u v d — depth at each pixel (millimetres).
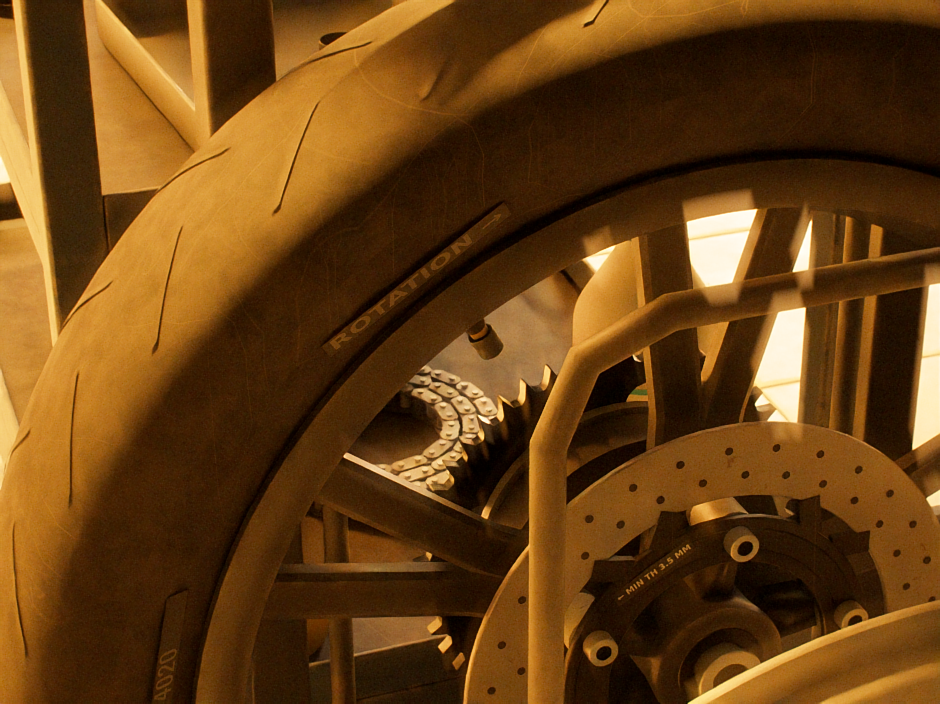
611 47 778
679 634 907
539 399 979
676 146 807
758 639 922
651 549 885
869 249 1036
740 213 2240
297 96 813
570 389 660
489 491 990
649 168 815
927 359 1962
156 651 815
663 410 914
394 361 809
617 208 814
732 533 892
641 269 884
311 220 766
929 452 974
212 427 779
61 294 1036
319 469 817
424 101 774
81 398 802
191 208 805
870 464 906
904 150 848
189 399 773
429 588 911
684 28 784
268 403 784
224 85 874
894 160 854
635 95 781
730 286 668
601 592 889
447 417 1449
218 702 845
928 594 947
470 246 799
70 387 812
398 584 905
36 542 807
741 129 811
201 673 838
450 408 1459
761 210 896
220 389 773
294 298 768
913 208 859
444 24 805
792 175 834
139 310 794
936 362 1957
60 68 983
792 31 794
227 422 781
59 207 1015
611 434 970
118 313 804
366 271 775
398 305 802
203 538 805
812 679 710
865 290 680
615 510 872
